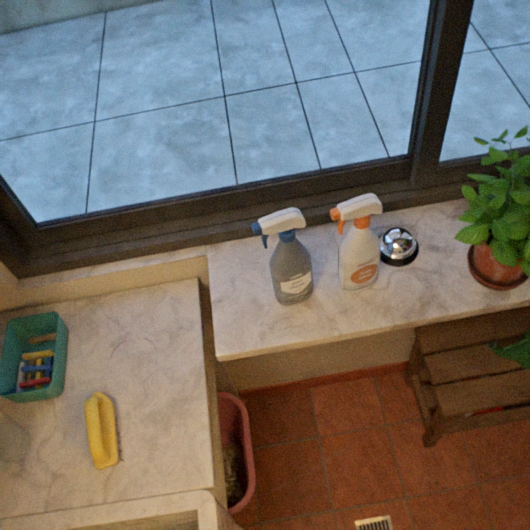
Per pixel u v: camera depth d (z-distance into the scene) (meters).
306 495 1.748
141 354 1.146
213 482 0.974
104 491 0.986
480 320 1.585
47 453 1.042
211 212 1.196
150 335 1.171
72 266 1.201
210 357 1.518
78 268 1.209
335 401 1.922
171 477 0.987
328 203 1.179
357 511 1.700
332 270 1.121
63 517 0.966
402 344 1.768
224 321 1.082
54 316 1.168
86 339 1.184
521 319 1.569
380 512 1.690
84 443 1.045
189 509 0.950
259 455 1.844
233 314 1.089
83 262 1.195
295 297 1.058
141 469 1.002
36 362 1.162
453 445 1.780
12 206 1.087
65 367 1.141
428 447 1.782
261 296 1.105
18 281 1.209
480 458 1.744
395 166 1.153
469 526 1.631
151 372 1.118
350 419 1.877
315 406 1.920
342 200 1.177
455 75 0.914
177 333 1.165
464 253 1.105
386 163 1.146
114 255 1.189
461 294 1.050
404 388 1.918
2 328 1.229
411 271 1.096
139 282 1.241
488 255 0.961
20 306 1.255
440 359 1.530
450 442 1.787
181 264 1.204
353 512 1.700
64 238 1.199
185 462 1.000
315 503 1.730
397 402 1.891
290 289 1.028
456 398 1.459
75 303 1.245
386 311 1.050
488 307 1.029
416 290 1.068
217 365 1.645
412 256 1.099
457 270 1.083
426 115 0.984
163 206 1.156
